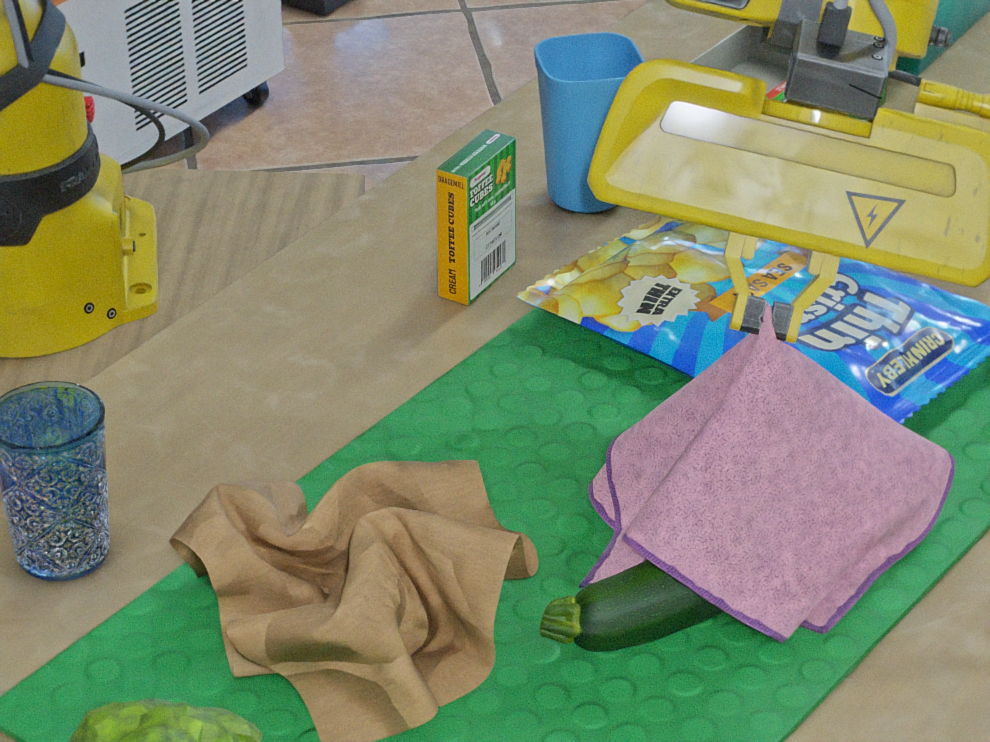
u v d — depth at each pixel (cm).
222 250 187.3
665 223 148.7
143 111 174.5
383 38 375.2
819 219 118.0
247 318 145.9
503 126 165.2
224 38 340.4
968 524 128.6
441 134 350.2
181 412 137.9
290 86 362.4
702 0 116.0
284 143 348.2
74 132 170.6
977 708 117.5
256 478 132.8
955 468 132.6
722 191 118.2
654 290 140.9
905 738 115.8
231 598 121.5
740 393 119.1
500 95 360.0
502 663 119.7
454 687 117.3
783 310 119.5
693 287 141.1
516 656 120.1
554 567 125.8
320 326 145.1
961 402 137.7
